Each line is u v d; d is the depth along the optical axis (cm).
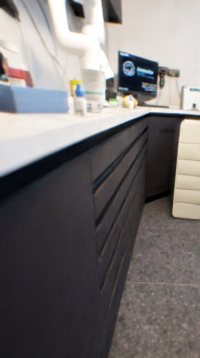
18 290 23.5
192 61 238.9
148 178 202.8
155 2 216.4
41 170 32.2
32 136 21.3
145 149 171.8
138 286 120.5
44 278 29.0
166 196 242.1
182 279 128.2
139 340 91.9
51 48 125.3
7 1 97.1
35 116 38.0
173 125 204.2
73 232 38.7
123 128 93.2
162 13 219.8
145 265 136.5
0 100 42.3
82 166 40.9
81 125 34.1
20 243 23.3
